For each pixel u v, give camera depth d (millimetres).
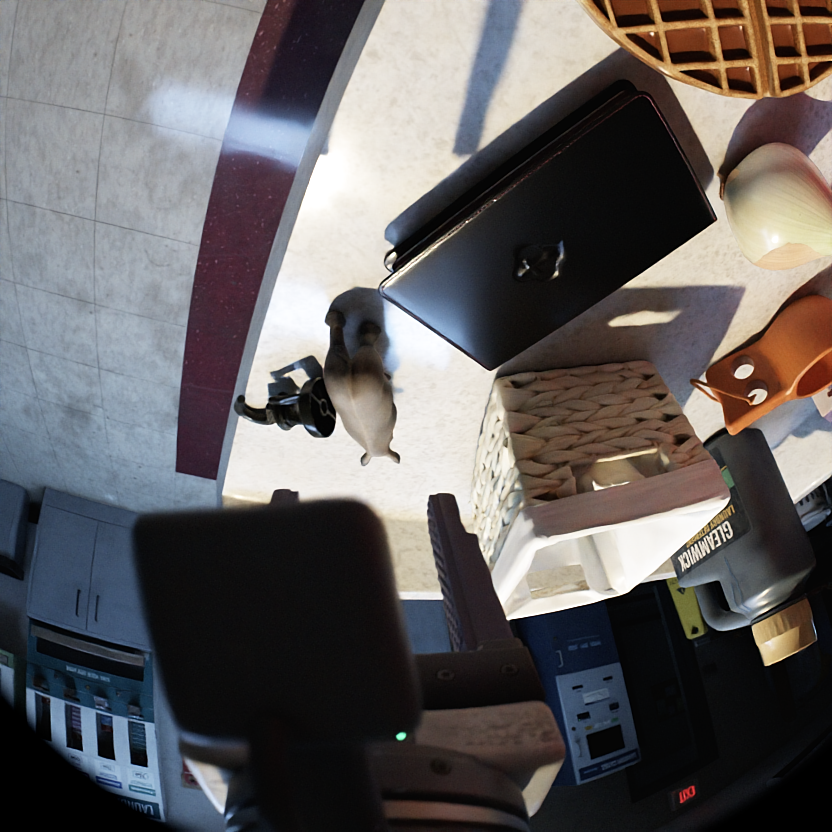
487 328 323
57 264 1181
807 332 367
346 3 888
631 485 323
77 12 750
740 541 462
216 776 66
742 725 2866
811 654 2774
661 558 402
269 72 965
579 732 2204
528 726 84
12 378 1457
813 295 386
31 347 1372
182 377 1564
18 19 702
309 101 1028
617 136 239
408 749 71
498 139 269
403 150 267
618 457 350
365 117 250
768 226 249
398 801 57
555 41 232
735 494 491
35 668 1376
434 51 230
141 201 1114
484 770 69
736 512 481
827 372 396
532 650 2732
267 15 876
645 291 365
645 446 356
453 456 486
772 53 179
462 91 247
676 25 181
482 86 246
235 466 459
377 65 232
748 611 430
